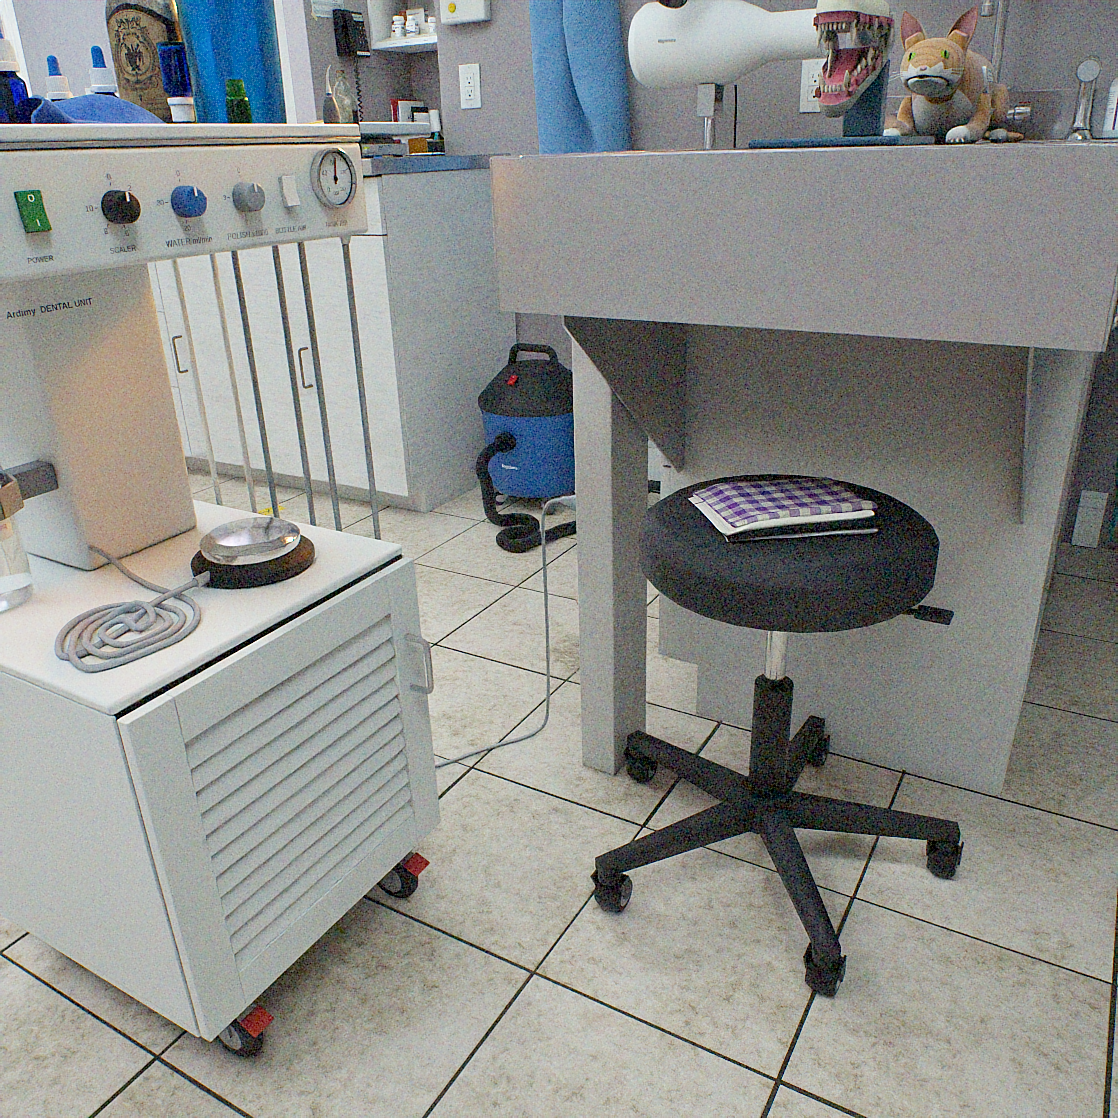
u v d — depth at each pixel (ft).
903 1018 3.521
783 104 7.464
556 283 3.382
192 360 3.968
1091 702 5.447
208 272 8.610
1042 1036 3.426
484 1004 3.642
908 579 3.268
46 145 2.196
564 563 7.508
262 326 8.513
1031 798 4.673
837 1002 3.599
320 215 2.981
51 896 3.362
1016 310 2.671
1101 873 4.178
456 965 3.823
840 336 4.272
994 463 4.135
